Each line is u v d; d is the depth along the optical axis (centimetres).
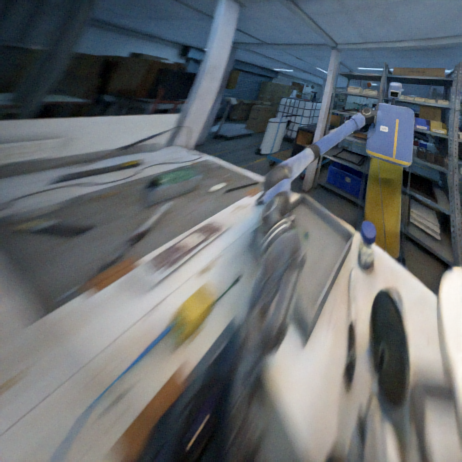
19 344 44.5
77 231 63.3
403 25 144.6
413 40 169.4
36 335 45.1
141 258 55.0
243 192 77.5
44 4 240.2
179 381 37.8
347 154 217.1
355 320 44.2
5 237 65.4
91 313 46.5
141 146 115.2
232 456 29.3
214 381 33.8
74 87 280.3
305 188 193.9
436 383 15.4
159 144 120.2
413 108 764.5
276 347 33.7
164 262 52.0
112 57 371.7
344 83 690.0
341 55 266.7
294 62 404.6
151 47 427.5
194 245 55.2
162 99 304.6
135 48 413.3
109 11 302.1
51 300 49.4
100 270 53.4
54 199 75.2
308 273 49.8
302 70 502.1
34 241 63.1
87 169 98.1
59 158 100.0
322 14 149.8
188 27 290.2
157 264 51.9
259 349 32.1
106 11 305.8
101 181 88.2
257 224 62.5
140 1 229.5
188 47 454.9
